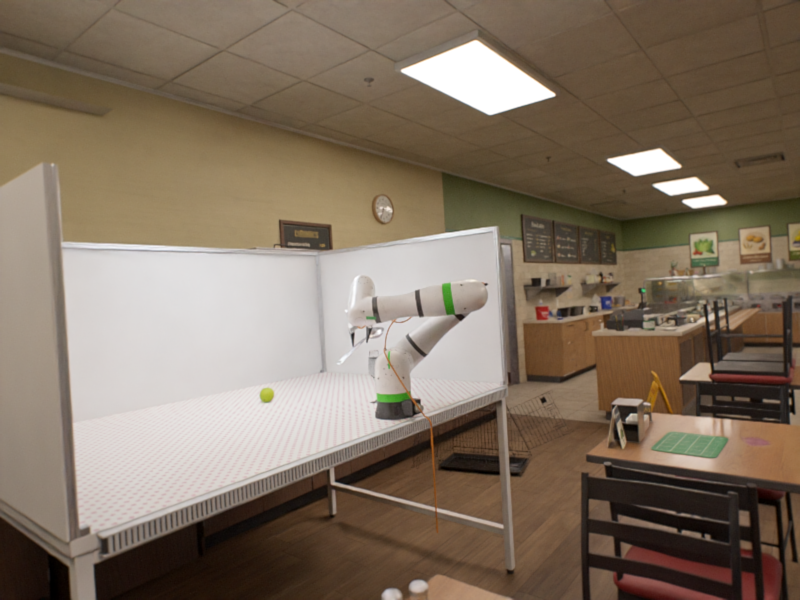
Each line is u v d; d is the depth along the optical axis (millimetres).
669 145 5712
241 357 2879
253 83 3482
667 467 1800
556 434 4877
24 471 1201
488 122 4573
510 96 3860
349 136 4738
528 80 3583
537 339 7643
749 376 3074
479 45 3031
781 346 9771
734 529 1275
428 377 2841
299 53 3100
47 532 1139
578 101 4195
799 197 10018
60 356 1059
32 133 2940
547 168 6473
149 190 3450
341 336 3246
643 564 1389
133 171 3373
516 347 7564
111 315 2361
